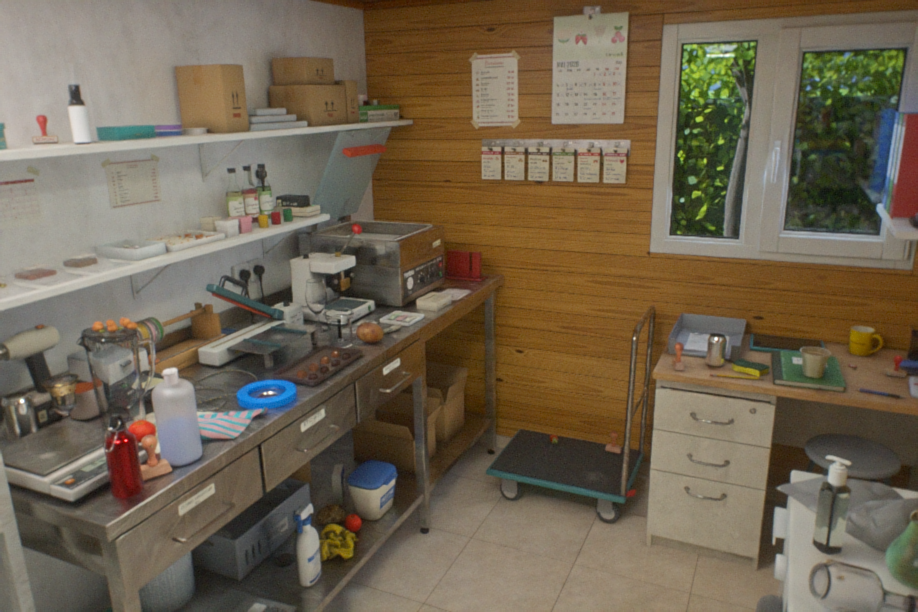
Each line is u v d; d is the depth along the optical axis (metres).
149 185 2.284
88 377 1.967
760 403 2.451
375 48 3.305
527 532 2.896
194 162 2.449
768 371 2.519
